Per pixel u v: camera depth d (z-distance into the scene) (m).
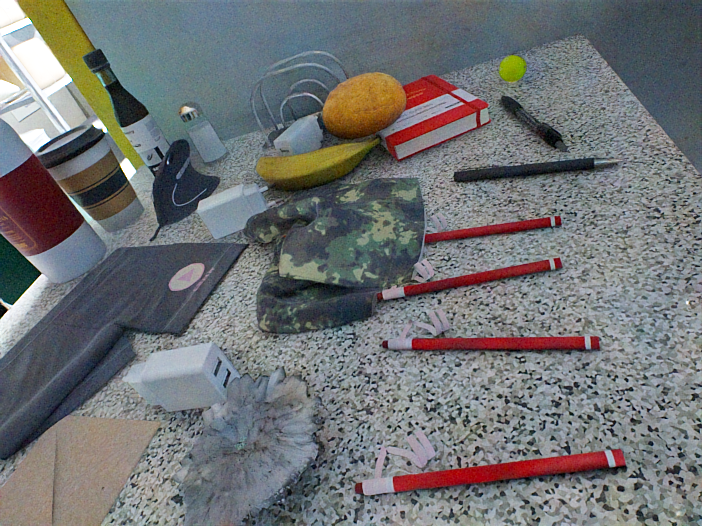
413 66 0.674
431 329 0.316
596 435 0.230
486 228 0.364
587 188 0.371
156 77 0.730
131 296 0.482
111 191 0.603
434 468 0.244
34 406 0.377
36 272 0.751
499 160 0.444
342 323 0.346
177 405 0.331
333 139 0.617
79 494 0.310
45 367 0.436
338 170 0.505
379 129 0.503
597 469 0.218
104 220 0.620
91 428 0.355
